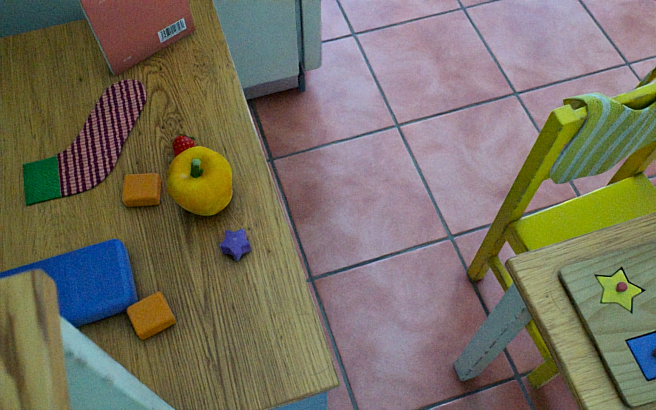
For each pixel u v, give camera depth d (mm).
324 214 1314
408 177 1359
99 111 884
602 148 888
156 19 898
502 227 1019
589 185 1345
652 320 687
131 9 855
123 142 858
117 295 712
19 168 841
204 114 886
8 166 843
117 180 831
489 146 1399
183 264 768
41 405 229
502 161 1379
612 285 708
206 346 716
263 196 817
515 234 992
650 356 667
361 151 1394
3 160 848
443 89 1483
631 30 1575
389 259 1260
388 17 1605
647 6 1618
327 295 1222
